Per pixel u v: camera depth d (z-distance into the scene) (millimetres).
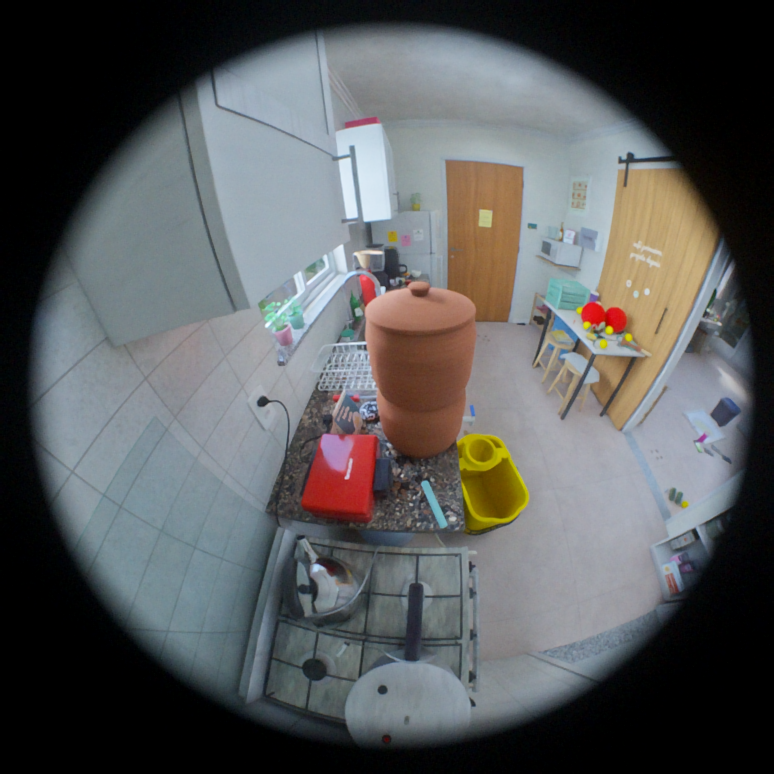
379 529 561
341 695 261
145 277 148
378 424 834
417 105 1214
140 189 91
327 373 1088
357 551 542
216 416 463
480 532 1087
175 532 294
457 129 1600
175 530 295
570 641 604
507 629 768
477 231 2393
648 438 1431
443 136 1680
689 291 722
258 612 388
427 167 1954
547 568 977
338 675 303
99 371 190
